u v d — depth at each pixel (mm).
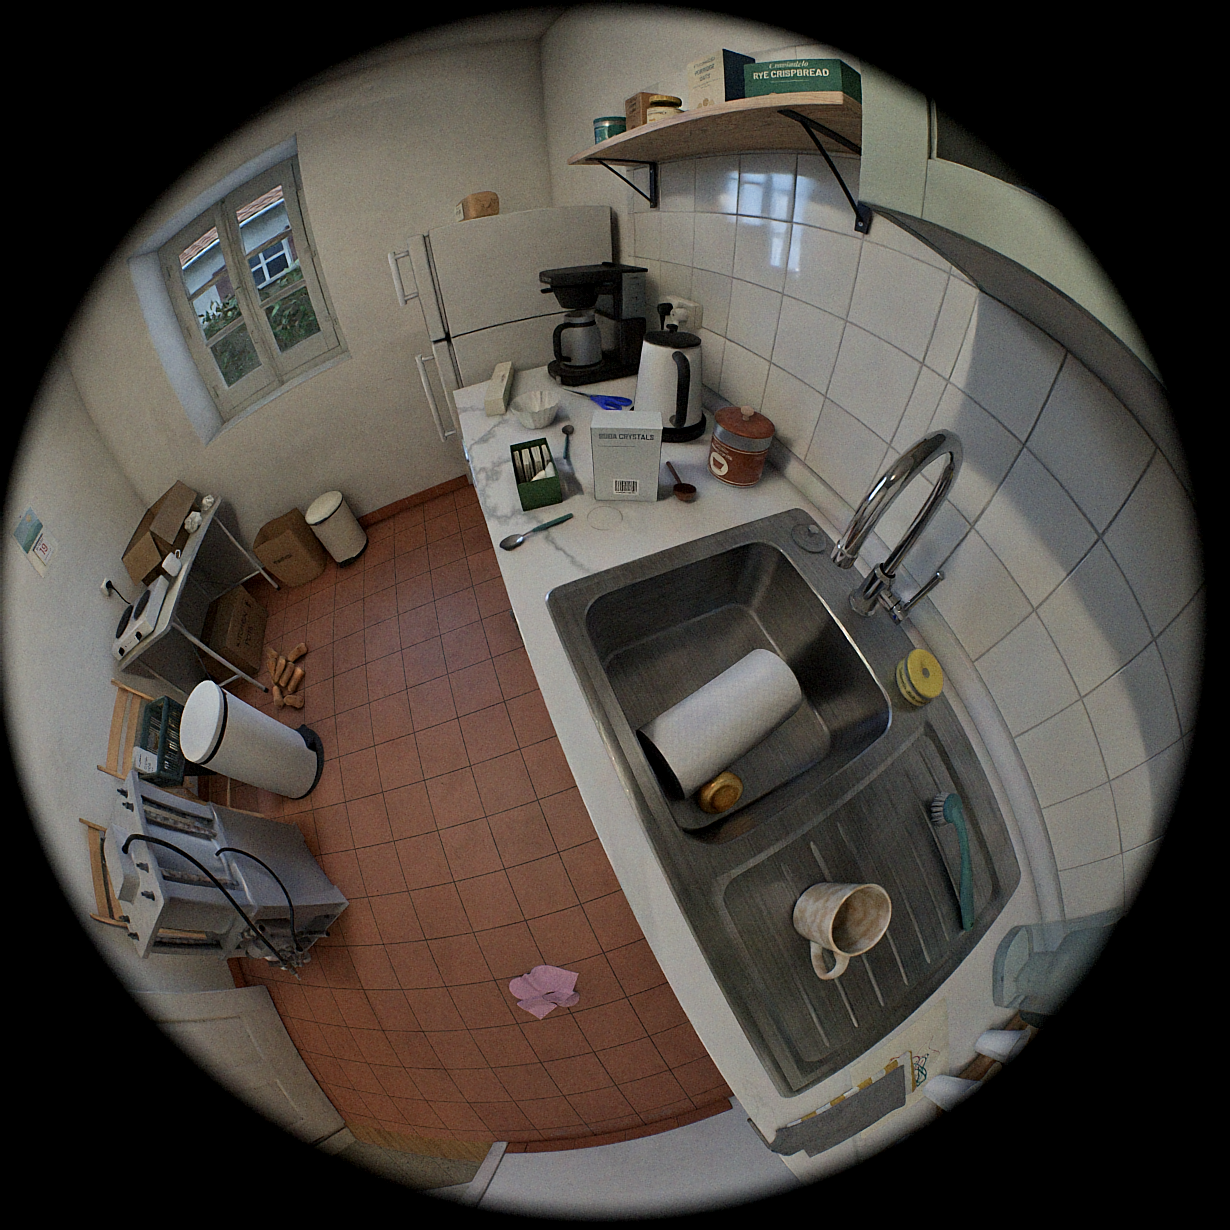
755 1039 205
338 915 891
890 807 355
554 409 790
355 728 1345
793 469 665
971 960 174
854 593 520
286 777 1039
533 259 769
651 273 772
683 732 479
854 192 207
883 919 218
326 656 1538
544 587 562
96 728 446
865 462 504
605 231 747
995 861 255
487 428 837
